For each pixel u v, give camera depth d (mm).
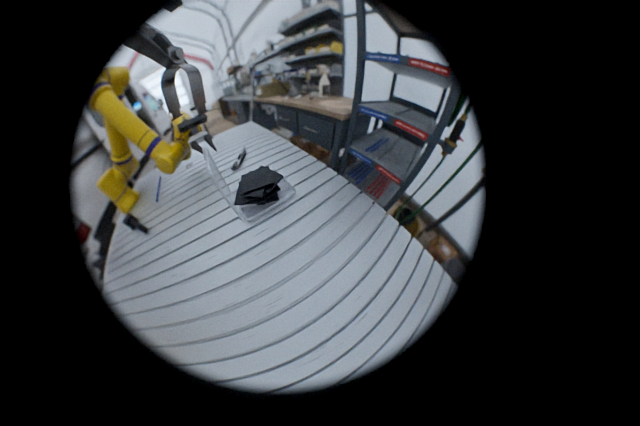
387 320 109
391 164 426
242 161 586
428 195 708
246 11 1167
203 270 255
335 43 532
